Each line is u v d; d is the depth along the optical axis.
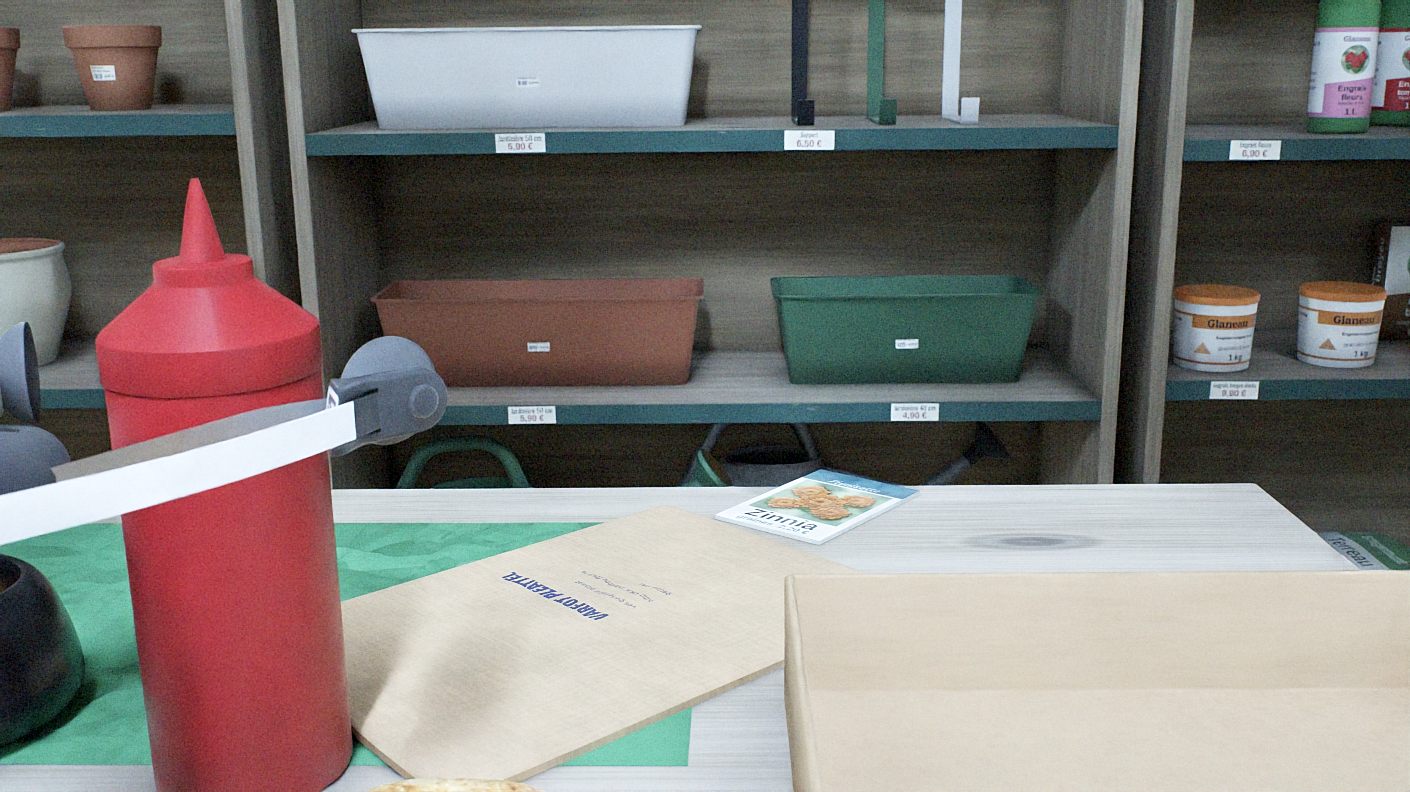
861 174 2.329
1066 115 2.232
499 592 0.734
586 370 2.148
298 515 0.517
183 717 0.520
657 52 2.018
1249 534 0.821
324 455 0.533
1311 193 2.329
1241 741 0.571
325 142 1.956
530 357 2.141
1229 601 0.605
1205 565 0.773
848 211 2.345
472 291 2.270
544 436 2.448
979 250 2.359
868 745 0.571
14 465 0.385
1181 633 0.609
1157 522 0.843
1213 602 0.605
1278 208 2.336
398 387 0.480
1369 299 2.062
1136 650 0.611
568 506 0.884
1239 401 2.420
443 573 0.762
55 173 2.343
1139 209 2.074
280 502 0.510
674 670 0.640
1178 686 0.615
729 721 0.600
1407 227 2.235
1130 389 2.127
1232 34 2.267
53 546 0.821
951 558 0.788
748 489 0.914
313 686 0.535
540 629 0.687
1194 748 0.565
